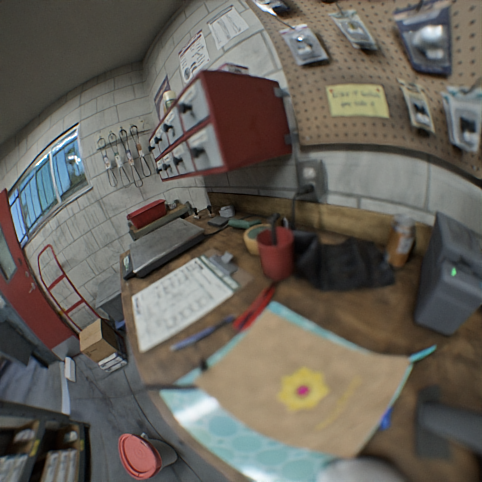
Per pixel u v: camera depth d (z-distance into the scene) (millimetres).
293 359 199
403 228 224
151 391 165
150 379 189
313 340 217
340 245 397
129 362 898
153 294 401
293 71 288
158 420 429
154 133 561
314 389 144
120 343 1027
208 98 252
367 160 312
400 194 277
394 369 96
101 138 878
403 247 233
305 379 164
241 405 146
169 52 540
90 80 487
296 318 265
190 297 370
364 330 198
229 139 309
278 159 524
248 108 317
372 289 259
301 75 283
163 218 1219
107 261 1208
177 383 185
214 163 348
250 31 254
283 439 72
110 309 948
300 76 286
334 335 214
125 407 432
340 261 355
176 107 350
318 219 493
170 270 496
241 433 97
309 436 64
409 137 178
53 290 742
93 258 1104
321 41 163
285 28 178
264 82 324
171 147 494
